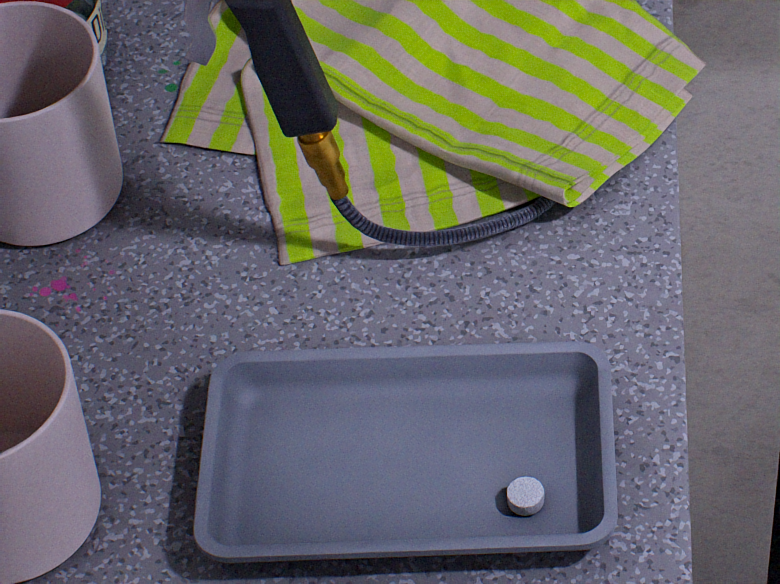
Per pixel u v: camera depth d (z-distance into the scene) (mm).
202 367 1007
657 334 1026
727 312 1529
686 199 1445
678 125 1396
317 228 1064
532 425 985
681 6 1323
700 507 1696
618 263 1056
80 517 924
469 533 944
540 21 1152
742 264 1493
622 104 1121
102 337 1018
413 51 1134
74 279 1041
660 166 1101
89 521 934
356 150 1097
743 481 1672
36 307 1029
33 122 993
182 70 1141
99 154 1039
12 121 989
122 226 1065
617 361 1014
